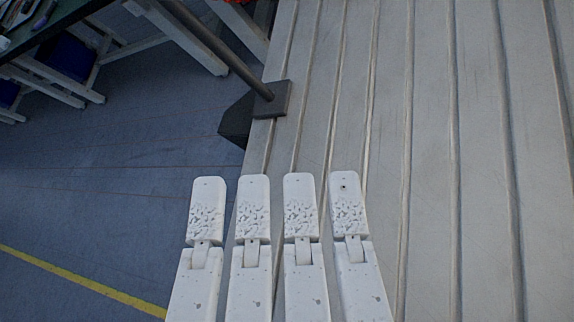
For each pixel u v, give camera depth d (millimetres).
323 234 353
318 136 406
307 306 97
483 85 322
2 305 2266
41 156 2906
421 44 378
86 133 2567
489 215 278
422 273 288
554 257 244
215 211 123
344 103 404
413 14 414
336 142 389
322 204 378
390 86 379
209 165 1643
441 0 386
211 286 104
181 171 1744
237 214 123
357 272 105
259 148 451
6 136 3753
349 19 454
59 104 3164
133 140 2133
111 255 1794
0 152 3647
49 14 1407
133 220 1806
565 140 278
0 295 2339
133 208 1849
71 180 2400
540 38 309
